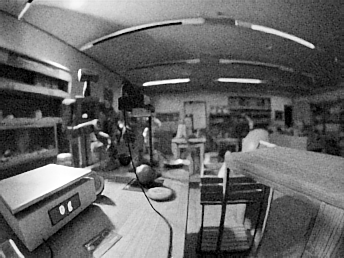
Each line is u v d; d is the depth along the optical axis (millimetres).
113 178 645
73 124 2279
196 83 5473
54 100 1756
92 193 386
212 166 1412
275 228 1183
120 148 3014
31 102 1290
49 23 1179
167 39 2389
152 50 2794
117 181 613
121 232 283
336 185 153
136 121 5012
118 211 373
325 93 3181
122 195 478
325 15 546
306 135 2370
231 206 1964
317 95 3804
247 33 1913
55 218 219
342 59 989
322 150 2020
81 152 1149
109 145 659
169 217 351
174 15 1707
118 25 1807
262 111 5672
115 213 361
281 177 359
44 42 1348
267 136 1331
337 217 109
